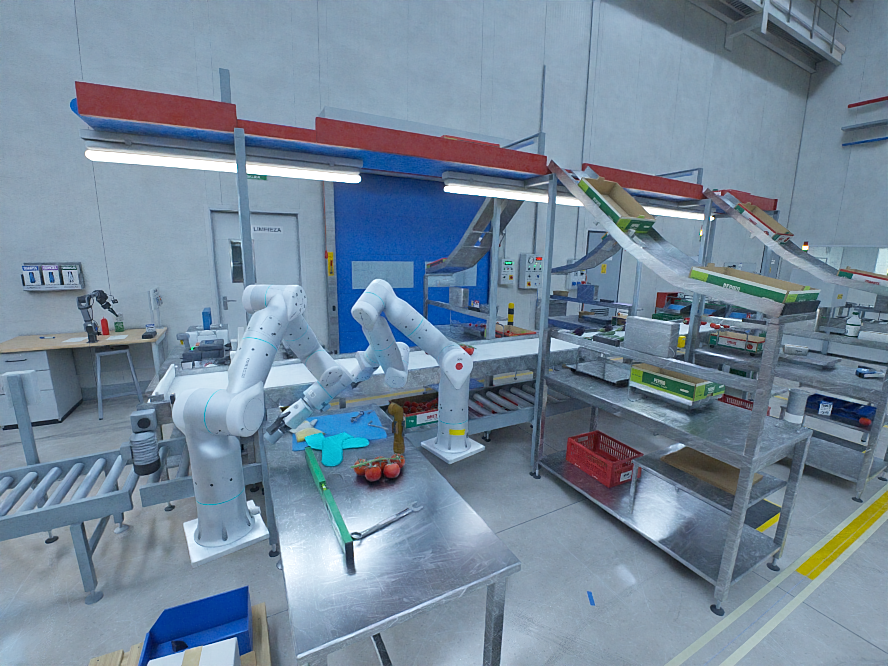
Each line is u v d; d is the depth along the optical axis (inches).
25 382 76.92
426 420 101.07
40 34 135.65
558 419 153.68
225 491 40.91
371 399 171.71
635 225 86.12
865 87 350.23
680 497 93.97
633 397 89.61
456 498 51.51
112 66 146.94
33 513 62.74
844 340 102.79
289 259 192.59
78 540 65.86
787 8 302.94
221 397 39.15
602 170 108.42
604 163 274.66
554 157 253.42
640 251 78.25
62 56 139.66
